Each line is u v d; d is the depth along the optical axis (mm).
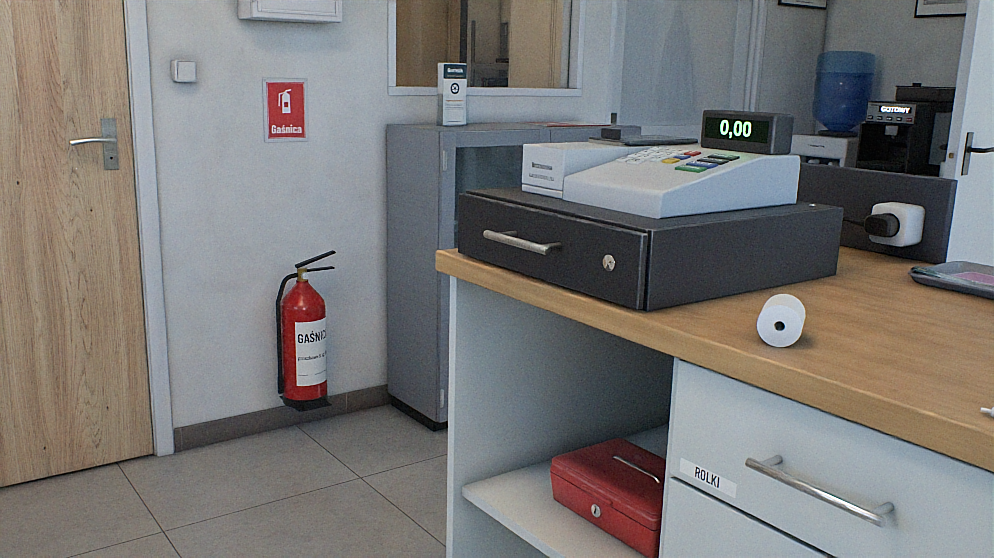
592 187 1259
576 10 3503
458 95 3025
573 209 1224
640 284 1087
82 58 2477
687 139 1455
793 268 1267
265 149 2845
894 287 1269
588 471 1443
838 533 896
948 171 3044
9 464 2580
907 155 3714
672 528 1091
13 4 2351
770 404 947
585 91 3593
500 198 1325
